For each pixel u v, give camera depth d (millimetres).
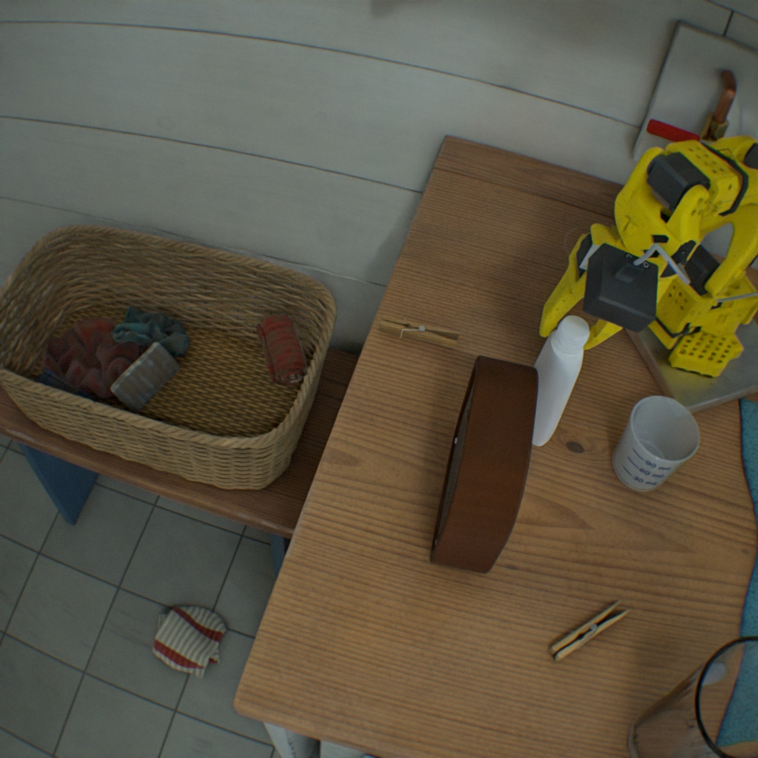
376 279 1150
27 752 1187
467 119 877
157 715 1284
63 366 1149
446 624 553
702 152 478
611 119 817
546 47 763
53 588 1402
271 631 537
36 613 1364
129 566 1456
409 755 491
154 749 1242
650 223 481
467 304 738
